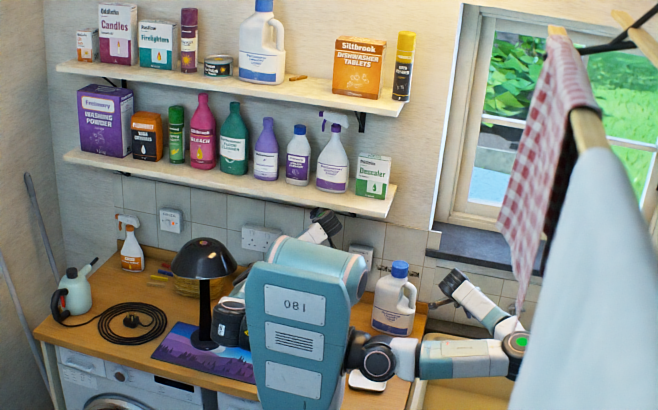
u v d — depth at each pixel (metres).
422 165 2.305
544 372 0.525
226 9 2.241
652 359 0.306
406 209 2.388
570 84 0.781
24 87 2.401
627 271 0.389
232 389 2.098
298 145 2.226
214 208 2.575
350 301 1.587
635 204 0.478
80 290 2.316
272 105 2.349
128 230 2.565
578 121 0.671
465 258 2.388
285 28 2.220
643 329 0.332
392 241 2.445
